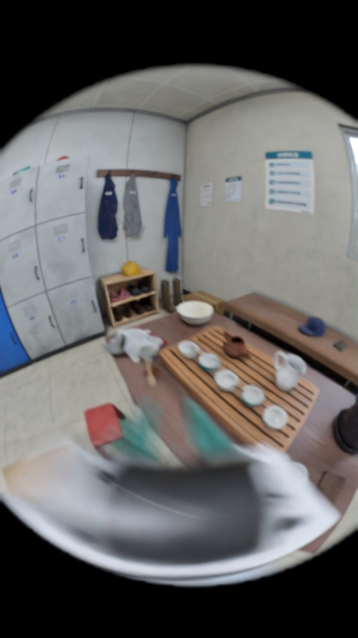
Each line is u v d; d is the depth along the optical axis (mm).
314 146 444
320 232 848
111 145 855
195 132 1090
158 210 1697
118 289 1853
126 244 1677
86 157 614
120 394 1011
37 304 955
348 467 184
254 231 1301
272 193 986
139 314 1895
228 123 767
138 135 923
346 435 252
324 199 688
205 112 764
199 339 655
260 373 494
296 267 1128
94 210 1238
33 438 524
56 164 481
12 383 812
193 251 2051
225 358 563
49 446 538
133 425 95
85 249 1077
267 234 1215
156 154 1225
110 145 849
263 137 685
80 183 741
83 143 639
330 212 706
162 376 543
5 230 473
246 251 1457
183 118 926
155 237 1864
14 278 714
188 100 517
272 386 444
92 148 754
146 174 1324
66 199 745
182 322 849
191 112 782
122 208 1423
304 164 626
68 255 998
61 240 898
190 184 1611
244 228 1367
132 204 1420
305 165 626
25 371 983
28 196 484
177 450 329
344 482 146
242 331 791
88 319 1359
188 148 1318
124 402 960
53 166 475
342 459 218
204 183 1456
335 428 304
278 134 571
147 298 2134
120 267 1764
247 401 399
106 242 1513
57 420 719
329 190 614
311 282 1066
